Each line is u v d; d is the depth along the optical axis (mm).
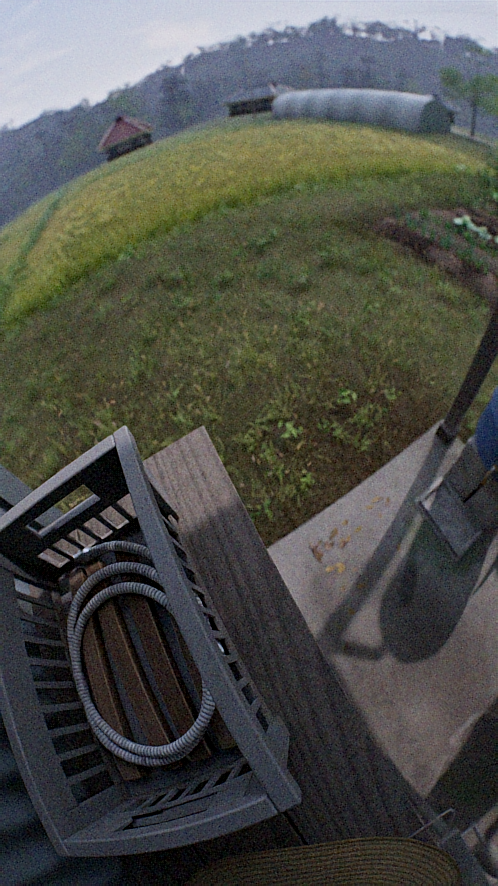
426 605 1293
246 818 123
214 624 337
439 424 1704
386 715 1062
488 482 1218
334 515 1642
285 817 205
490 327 1052
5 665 202
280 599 350
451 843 259
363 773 221
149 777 239
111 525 388
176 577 225
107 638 321
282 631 330
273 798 130
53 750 183
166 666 298
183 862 171
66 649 319
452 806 660
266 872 145
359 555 1506
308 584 1482
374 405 1870
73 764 263
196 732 236
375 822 178
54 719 291
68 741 270
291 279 2900
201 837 115
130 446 299
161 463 479
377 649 1246
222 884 141
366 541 1535
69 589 382
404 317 2415
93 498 344
